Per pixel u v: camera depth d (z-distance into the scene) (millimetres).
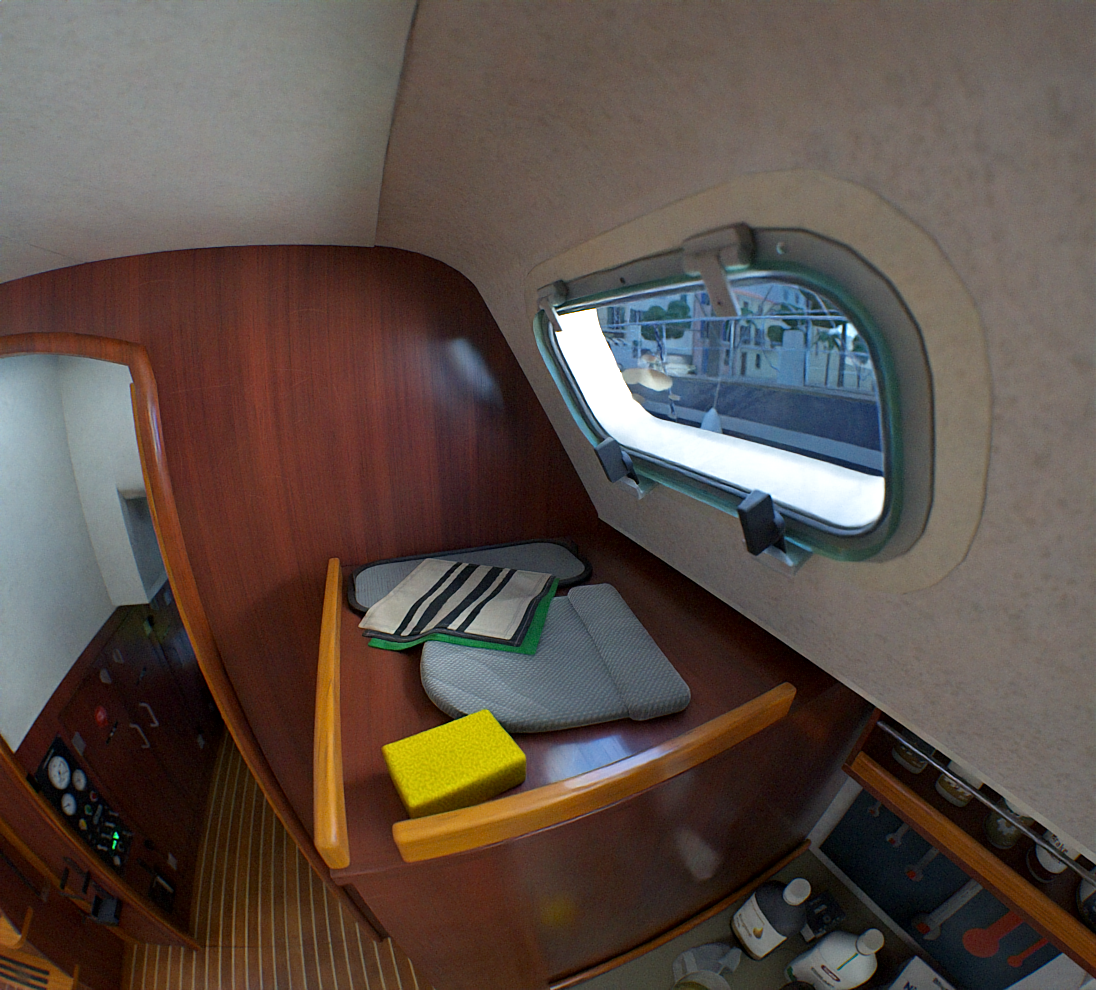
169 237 353
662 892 404
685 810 321
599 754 309
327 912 1050
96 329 387
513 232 368
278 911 1000
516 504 696
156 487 471
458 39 134
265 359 500
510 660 396
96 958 440
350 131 213
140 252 377
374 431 584
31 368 716
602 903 347
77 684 812
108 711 930
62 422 893
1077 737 95
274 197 308
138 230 307
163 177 216
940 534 163
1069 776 99
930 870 365
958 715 195
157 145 170
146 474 467
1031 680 128
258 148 214
